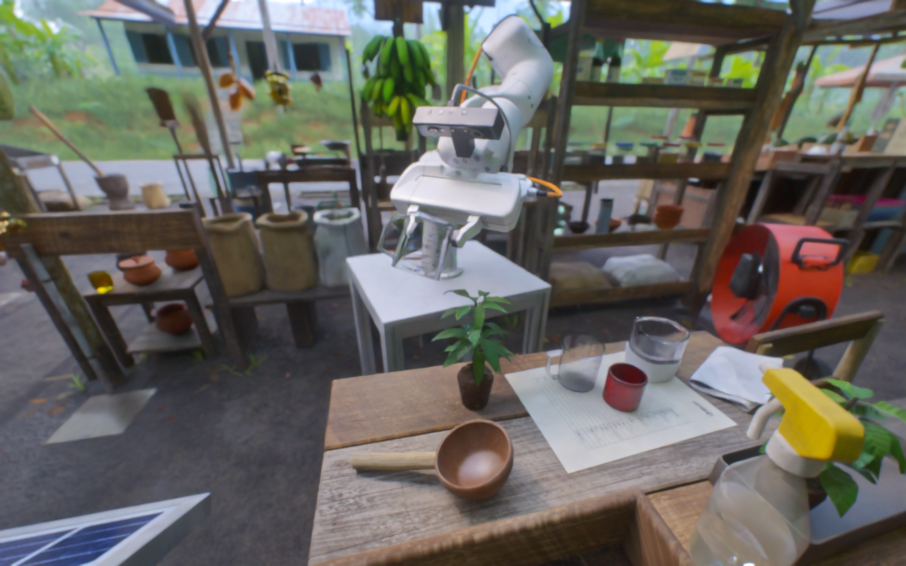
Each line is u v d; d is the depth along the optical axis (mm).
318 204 3577
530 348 997
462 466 460
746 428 535
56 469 1331
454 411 559
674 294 2689
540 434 520
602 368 659
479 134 458
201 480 1298
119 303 1722
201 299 2584
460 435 470
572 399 584
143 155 10883
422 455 440
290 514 1191
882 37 4142
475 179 503
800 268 1560
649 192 4670
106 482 1286
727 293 2180
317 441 1462
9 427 1506
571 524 317
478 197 484
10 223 1306
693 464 477
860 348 879
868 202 2799
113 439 1457
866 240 3309
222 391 1721
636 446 501
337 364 1921
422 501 426
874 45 4218
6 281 2818
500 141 529
